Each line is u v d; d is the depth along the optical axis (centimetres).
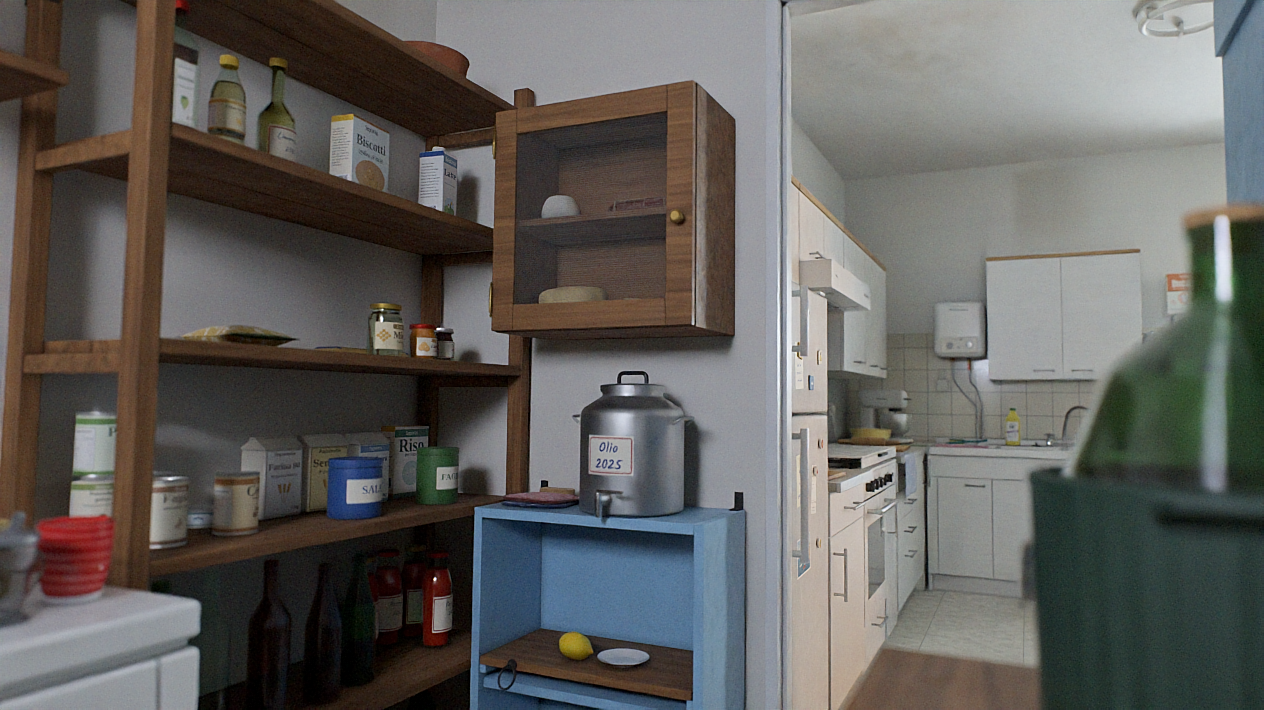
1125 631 56.3
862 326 463.7
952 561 493.3
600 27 221.0
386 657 196.4
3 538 92.0
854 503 298.4
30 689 89.3
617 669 181.7
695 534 170.2
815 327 248.5
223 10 160.6
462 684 226.6
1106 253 488.8
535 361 223.1
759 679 191.7
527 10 231.5
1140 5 329.3
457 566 229.8
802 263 335.9
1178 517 53.6
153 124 126.8
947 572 494.1
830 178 552.2
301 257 197.9
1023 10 334.5
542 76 227.9
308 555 198.3
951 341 529.8
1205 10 328.2
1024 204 541.8
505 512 190.2
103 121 155.8
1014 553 479.4
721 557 178.8
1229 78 154.4
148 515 125.0
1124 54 375.1
